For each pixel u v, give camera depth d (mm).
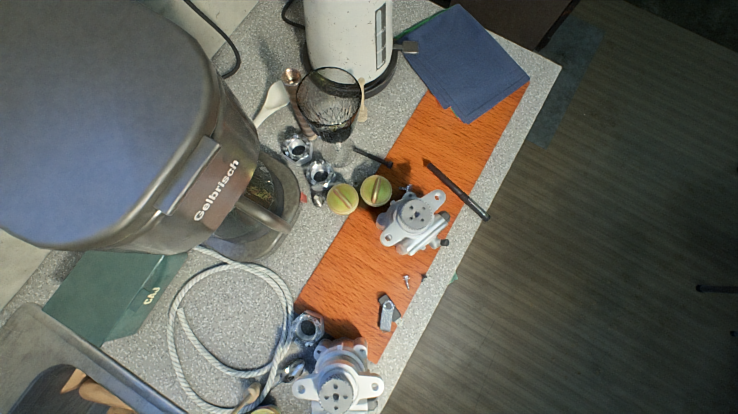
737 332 1291
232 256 456
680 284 1354
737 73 1594
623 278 1357
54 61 203
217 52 574
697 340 1303
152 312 471
